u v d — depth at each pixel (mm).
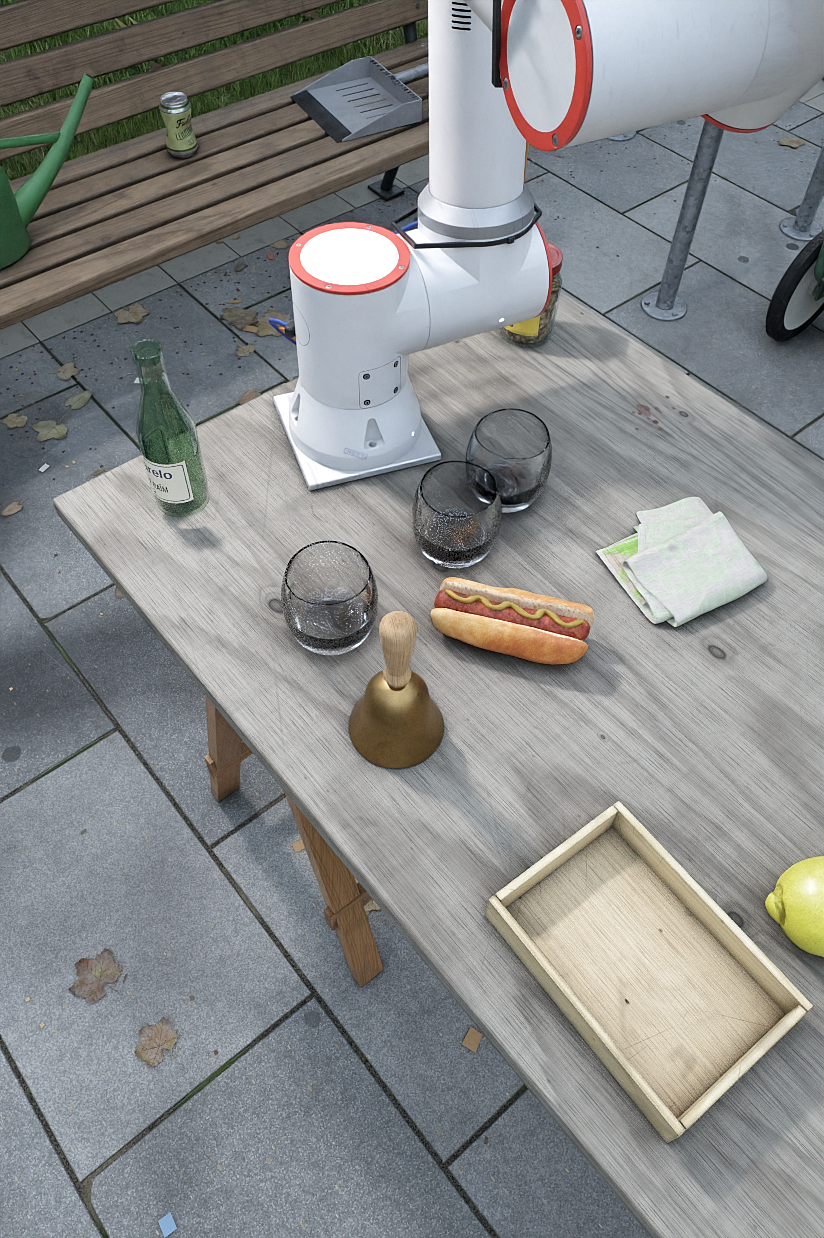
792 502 1022
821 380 2323
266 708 855
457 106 823
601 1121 660
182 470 938
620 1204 1280
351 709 856
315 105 2165
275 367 2316
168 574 946
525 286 951
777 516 1009
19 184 1950
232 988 1439
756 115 511
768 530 997
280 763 823
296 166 2014
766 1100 670
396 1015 1420
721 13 432
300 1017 1416
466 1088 1362
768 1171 644
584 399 1116
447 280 916
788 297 2225
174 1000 1427
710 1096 639
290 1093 1354
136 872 1546
